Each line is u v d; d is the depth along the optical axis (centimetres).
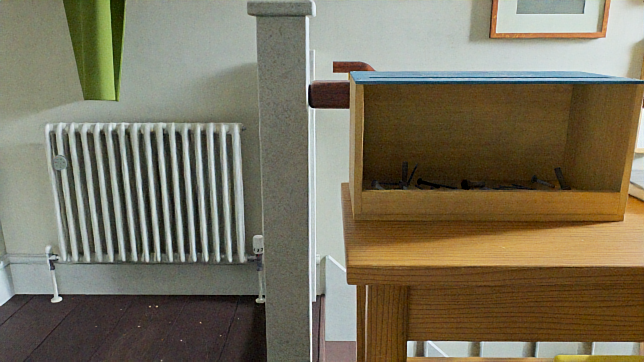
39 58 191.0
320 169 200.8
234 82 192.5
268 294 103.5
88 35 174.8
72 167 196.7
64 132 189.6
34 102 195.3
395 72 88.1
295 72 92.0
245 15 186.2
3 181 203.6
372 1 184.5
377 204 76.3
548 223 75.8
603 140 80.1
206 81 192.5
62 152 190.2
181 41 188.9
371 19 186.1
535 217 76.6
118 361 169.5
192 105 194.9
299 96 93.1
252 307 203.2
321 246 209.2
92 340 181.3
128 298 210.5
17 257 209.8
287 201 98.3
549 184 90.0
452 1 184.2
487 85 90.1
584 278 62.2
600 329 68.2
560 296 67.0
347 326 215.2
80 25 185.8
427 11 185.2
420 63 189.9
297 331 105.6
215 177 192.8
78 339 182.0
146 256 200.5
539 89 90.2
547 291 66.9
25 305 205.1
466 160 93.7
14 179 203.3
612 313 67.6
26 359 171.4
